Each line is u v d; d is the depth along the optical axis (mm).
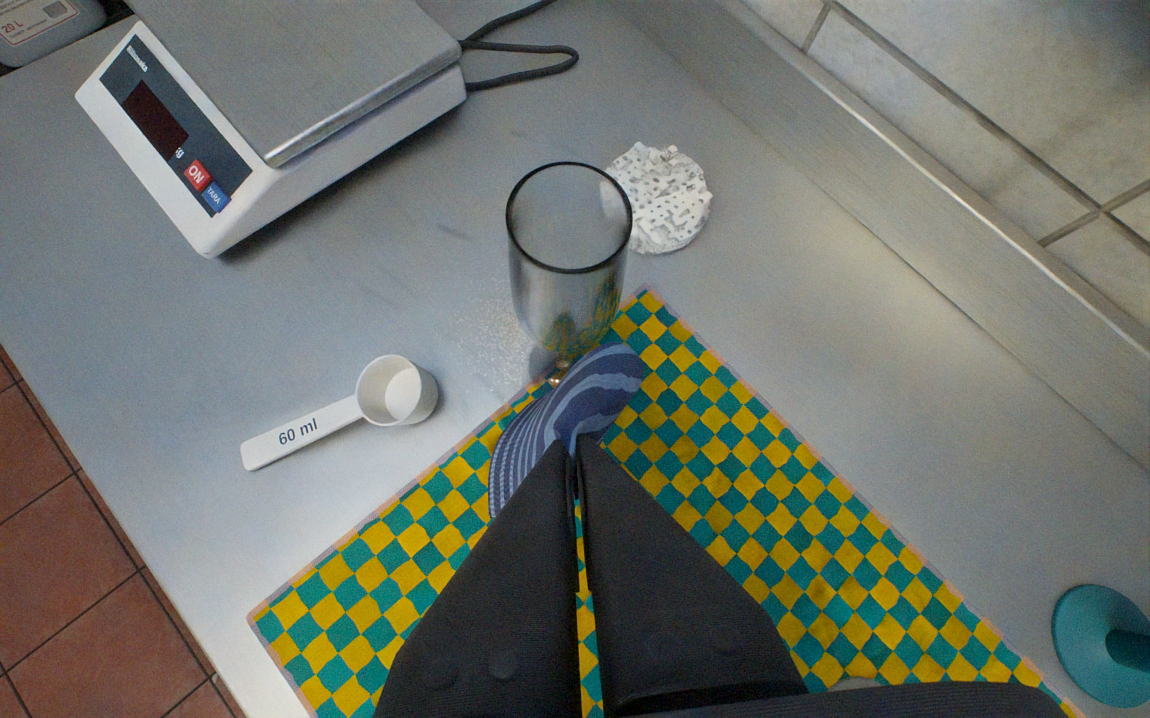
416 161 451
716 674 62
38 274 395
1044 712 50
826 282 443
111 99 408
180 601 335
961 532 385
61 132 434
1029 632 367
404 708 61
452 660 66
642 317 419
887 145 396
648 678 63
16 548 1105
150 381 376
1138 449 403
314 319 400
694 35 468
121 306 392
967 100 353
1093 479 406
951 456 403
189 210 386
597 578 85
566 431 143
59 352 378
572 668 71
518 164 458
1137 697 354
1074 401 418
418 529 357
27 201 413
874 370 421
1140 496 404
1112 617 367
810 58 419
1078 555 386
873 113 401
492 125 469
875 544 377
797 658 349
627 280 430
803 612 359
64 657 1051
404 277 416
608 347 200
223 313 396
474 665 66
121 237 409
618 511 103
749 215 459
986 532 387
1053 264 370
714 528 372
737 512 376
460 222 435
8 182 417
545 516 103
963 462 402
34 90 445
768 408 403
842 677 347
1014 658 359
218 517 352
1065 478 404
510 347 404
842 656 352
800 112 436
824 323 431
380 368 365
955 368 427
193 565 342
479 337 405
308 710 320
